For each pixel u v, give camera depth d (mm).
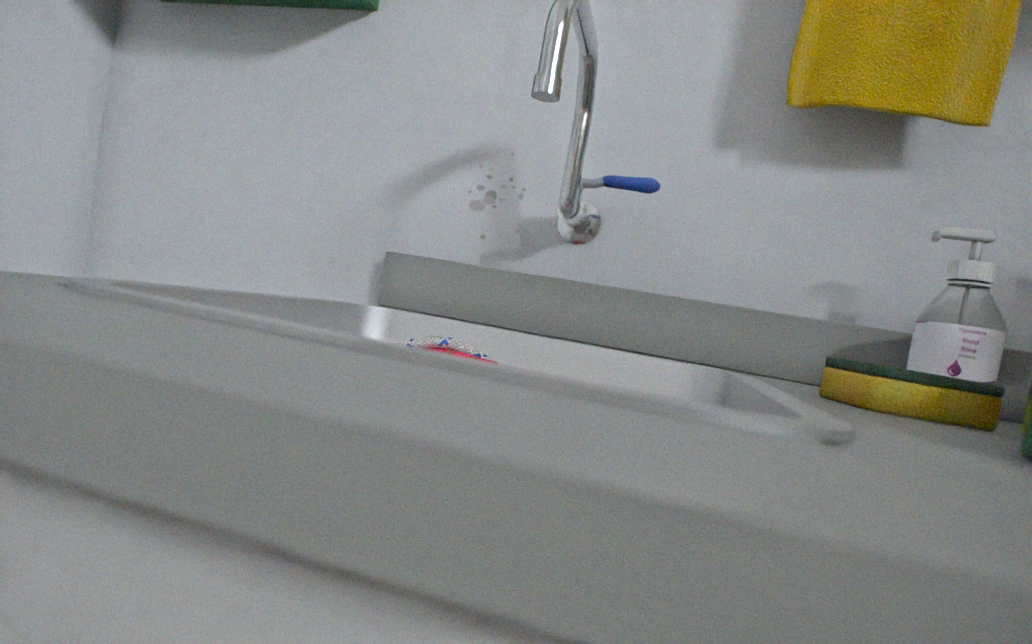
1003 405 586
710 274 684
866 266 643
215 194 857
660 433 171
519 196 741
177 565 161
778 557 101
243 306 437
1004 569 98
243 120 844
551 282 701
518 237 742
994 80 560
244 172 844
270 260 834
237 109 846
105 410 138
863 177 643
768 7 666
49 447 142
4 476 177
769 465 152
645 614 107
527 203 738
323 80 810
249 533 128
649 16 699
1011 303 609
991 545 112
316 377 165
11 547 176
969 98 566
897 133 634
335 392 149
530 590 112
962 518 130
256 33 837
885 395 405
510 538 113
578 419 171
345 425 122
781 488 129
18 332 155
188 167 869
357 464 121
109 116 906
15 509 176
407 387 175
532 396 200
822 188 653
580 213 639
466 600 115
